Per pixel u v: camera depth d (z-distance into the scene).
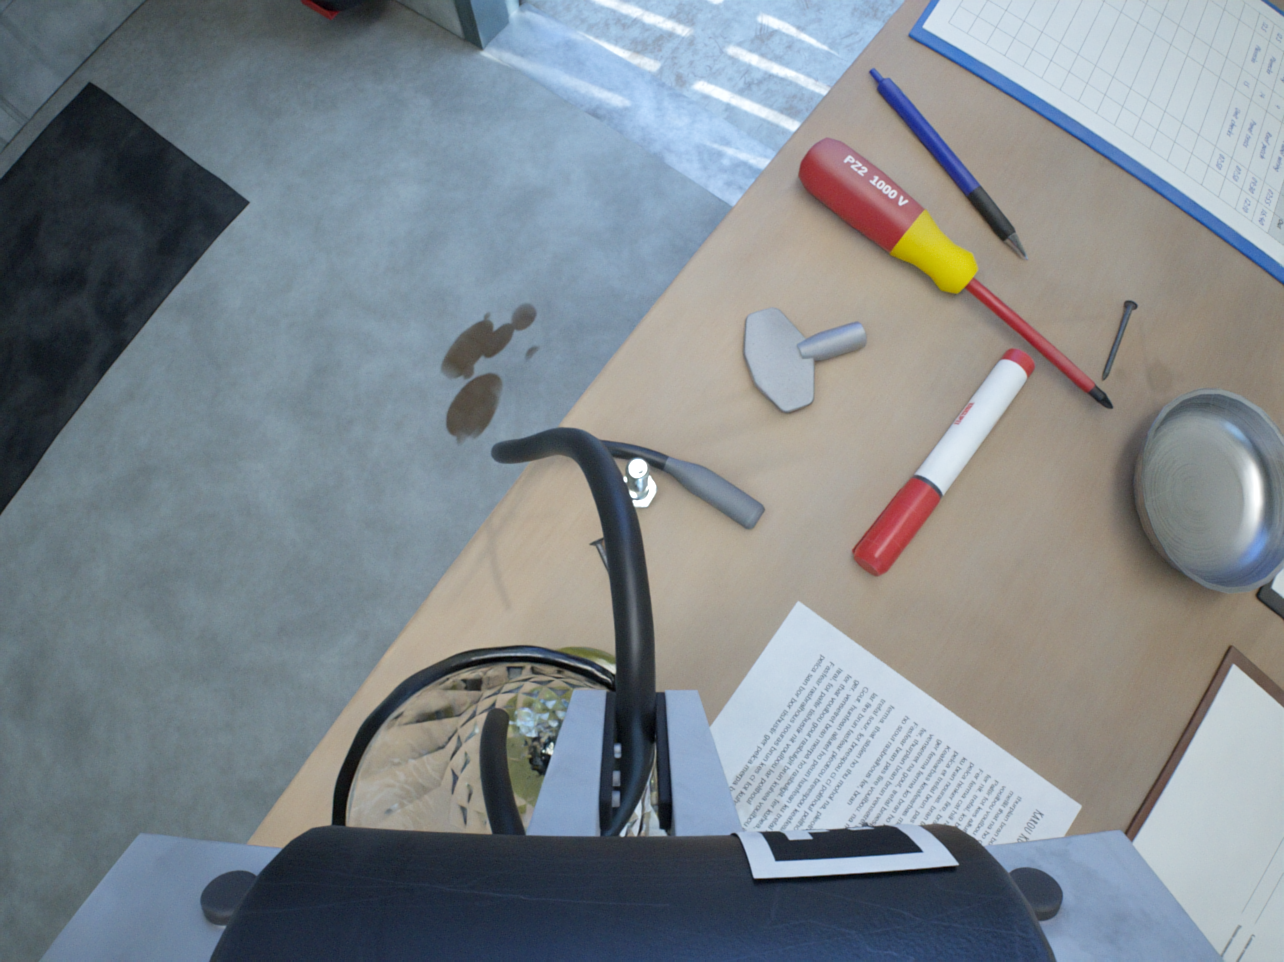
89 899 0.060
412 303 1.294
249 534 1.205
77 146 1.333
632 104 1.382
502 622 0.323
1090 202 0.376
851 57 1.434
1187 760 0.317
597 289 1.311
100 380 1.245
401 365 1.271
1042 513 0.341
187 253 1.295
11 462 1.205
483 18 1.333
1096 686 0.327
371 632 1.185
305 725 1.151
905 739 0.319
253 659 1.167
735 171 1.362
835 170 0.340
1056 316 0.361
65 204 1.307
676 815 0.105
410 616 1.192
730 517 0.329
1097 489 0.345
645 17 1.432
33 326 1.256
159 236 1.300
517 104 1.379
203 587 1.185
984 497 0.342
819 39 1.439
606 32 1.421
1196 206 0.376
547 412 1.266
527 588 0.326
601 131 1.374
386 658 0.318
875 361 0.352
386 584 1.200
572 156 1.361
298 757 1.140
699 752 0.121
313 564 1.201
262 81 1.375
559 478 0.336
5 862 1.072
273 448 1.235
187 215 1.310
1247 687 0.325
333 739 0.310
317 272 1.299
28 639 1.150
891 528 0.320
